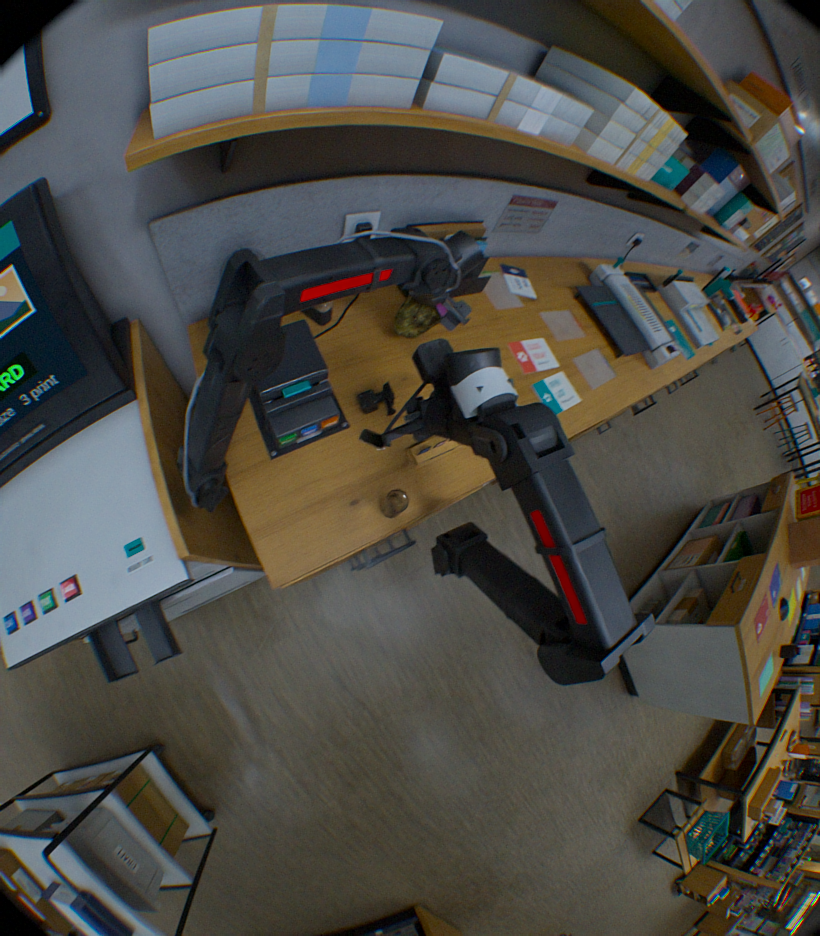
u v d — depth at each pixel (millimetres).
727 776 1403
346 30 119
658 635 1343
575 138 382
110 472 429
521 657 1555
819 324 2984
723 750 1497
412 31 139
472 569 490
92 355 336
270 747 1105
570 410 866
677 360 1178
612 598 283
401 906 897
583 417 874
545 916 979
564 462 311
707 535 1894
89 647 936
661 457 2284
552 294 1003
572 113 296
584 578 281
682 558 1829
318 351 563
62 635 318
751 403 3456
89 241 285
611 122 313
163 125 132
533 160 607
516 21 200
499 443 310
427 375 403
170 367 717
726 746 1511
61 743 659
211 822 850
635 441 2222
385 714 1303
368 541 625
